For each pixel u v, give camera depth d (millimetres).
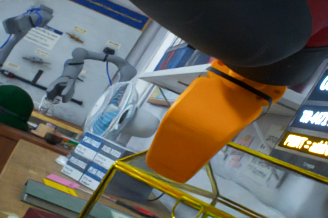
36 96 6078
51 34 6075
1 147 2901
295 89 1847
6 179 1583
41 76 6078
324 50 560
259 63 430
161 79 2278
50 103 5727
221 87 604
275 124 1826
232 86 621
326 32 536
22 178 1698
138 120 2375
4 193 1397
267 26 407
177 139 579
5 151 2904
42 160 2270
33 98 6076
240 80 625
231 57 429
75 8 6092
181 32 426
